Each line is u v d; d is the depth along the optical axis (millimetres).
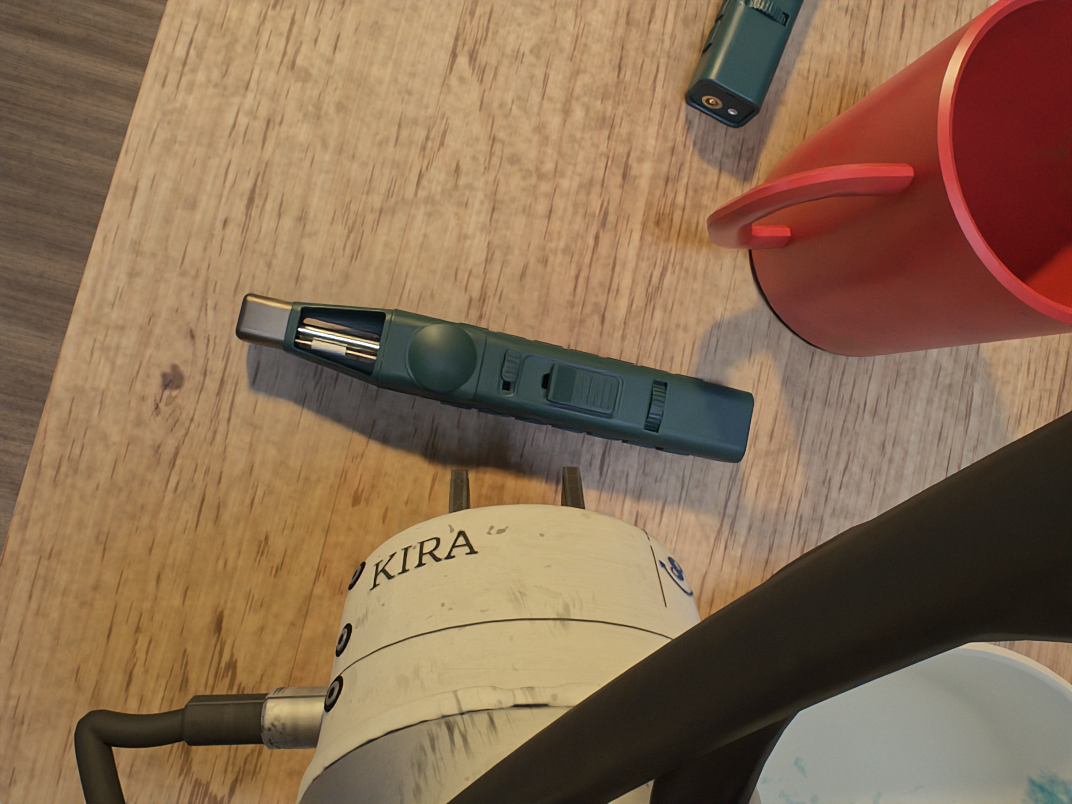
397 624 139
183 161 231
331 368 225
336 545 233
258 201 234
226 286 231
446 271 245
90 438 221
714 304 262
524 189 251
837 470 268
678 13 266
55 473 219
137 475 223
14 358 893
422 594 142
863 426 271
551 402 229
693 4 267
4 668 213
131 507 222
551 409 229
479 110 250
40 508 217
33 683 214
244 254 233
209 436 228
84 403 221
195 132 232
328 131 240
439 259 244
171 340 227
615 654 131
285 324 219
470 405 228
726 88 247
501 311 248
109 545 221
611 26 261
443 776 101
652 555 156
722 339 262
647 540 161
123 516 222
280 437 232
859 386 272
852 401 271
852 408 271
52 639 216
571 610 137
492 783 54
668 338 258
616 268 256
